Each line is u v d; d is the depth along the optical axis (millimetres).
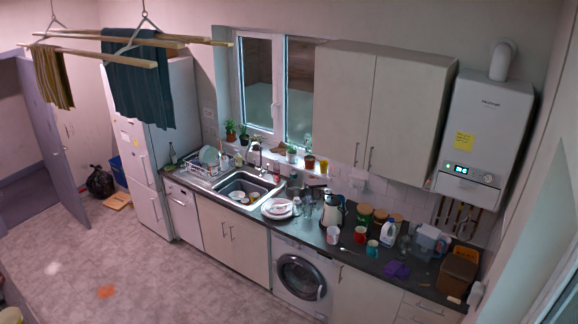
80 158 4143
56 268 3100
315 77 2063
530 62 1613
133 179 3387
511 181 1936
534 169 1256
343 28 2166
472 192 1811
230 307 2859
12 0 2841
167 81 1336
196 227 3162
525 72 1650
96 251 3365
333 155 2234
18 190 4284
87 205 4058
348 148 2144
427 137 1815
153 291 2966
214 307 2852
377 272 2062
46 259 3193
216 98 3141
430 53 1907
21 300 1722
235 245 2916
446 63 1700
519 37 1595
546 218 1041
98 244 3460
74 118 3921
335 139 2172
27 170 4650
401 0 1880
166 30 3153
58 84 1405
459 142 1745
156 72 1274
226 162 2991
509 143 1589
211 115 3268
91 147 4243
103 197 4140
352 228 2428
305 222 2485
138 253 3382
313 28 2288
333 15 2165
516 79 1667
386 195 2514
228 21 2678
